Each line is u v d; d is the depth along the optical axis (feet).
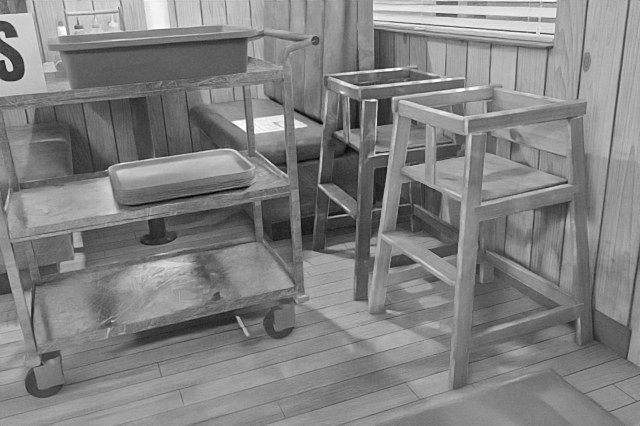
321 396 5.535
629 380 5.549
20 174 7.492
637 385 5.478
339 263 8.141
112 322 5.844
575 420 5.060
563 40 5.913
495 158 6.386
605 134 5.634
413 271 6.861
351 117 8.676
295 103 10.224
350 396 5.517
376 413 5.284
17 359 6.329
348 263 8.129
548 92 6.221
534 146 5.923
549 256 6.633
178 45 5.238
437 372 5.793
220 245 7.386
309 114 9.708
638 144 5.316
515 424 5.048
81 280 6.736
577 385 5.516
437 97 6.075
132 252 8.802
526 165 6.727
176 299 6.220
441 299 7.105
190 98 11.496
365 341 6.348
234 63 5.490
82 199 5.941
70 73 5.031
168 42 5.123
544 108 5.210
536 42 6.312
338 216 8.453
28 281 7.784
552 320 5.834
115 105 11.034
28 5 10.042
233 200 5.680
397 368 5.882
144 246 8.989
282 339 6.457
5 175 7.475
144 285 6.550
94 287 6.560
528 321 5.699
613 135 5.551
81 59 4.994
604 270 5.931
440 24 7.932
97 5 10.423
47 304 6.246
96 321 5.876
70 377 5.988
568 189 5.535
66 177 6.477
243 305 6.066
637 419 5.065
